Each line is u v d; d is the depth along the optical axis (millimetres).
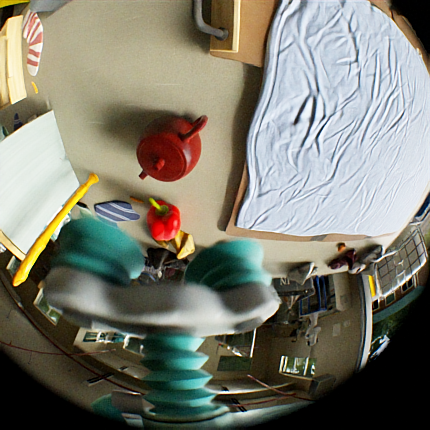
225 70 179
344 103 144
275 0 100
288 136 199
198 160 242
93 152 314
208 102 209
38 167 257
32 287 2283
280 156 219
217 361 2620
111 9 140
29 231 226
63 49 183
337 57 114
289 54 138
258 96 181
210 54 170
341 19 76
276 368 1668
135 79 208
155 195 344
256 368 2118
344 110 150
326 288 2193
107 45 179
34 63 193
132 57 188
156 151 208
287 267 438
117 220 455
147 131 204
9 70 162
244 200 283
